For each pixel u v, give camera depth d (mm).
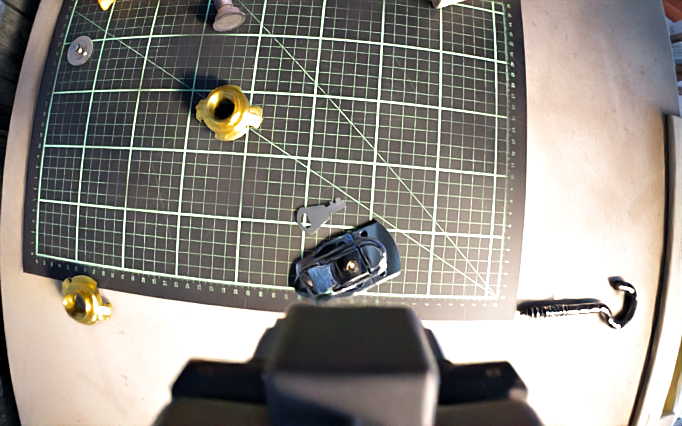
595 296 344
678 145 344
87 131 318
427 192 333
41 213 314
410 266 331
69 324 316
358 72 333
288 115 329
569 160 345
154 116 323
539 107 345
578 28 351
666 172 353
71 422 312
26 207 313
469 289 334
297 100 330
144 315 321
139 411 317
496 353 337
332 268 316
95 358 316
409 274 331
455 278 333
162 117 323
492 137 338
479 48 340
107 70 321
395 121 334
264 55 329
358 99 332
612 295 345
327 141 330
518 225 337
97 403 315
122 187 319
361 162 331
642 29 357
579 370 342
